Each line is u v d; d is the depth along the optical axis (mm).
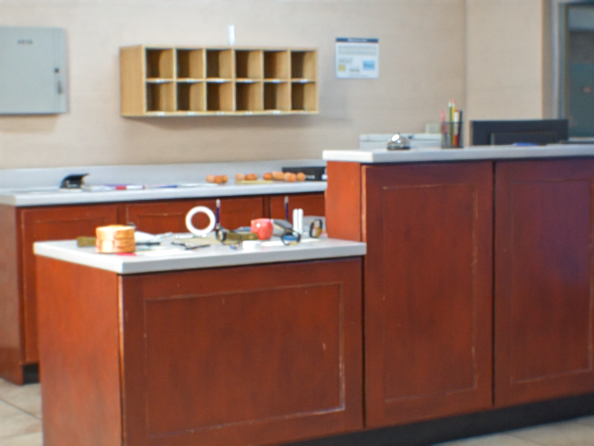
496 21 7312
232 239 4574
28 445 4808
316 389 4452
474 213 4755
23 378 5904
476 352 4802
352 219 4547
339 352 4491
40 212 5805
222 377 4256
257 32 6814
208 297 4208
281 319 4359
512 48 7216
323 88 7052
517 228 4874
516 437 4858
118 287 4051
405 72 7330
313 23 6990
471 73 7518
